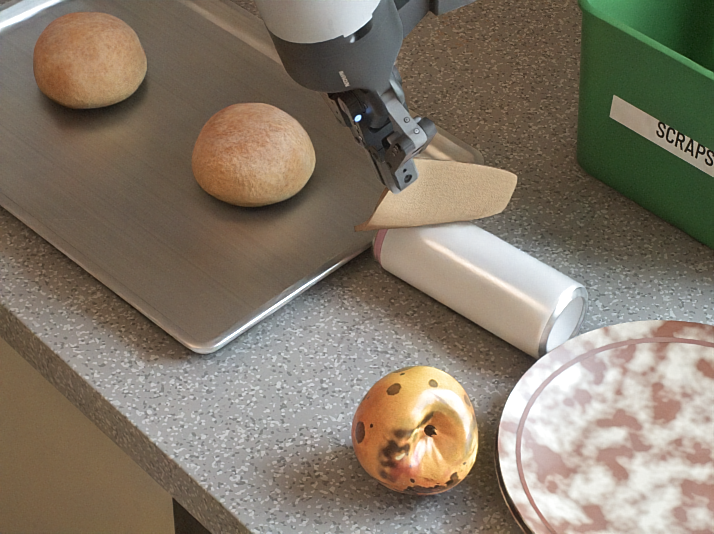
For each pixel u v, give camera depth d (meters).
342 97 1.053
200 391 1.136
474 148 1.295
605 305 1.205
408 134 1.038
